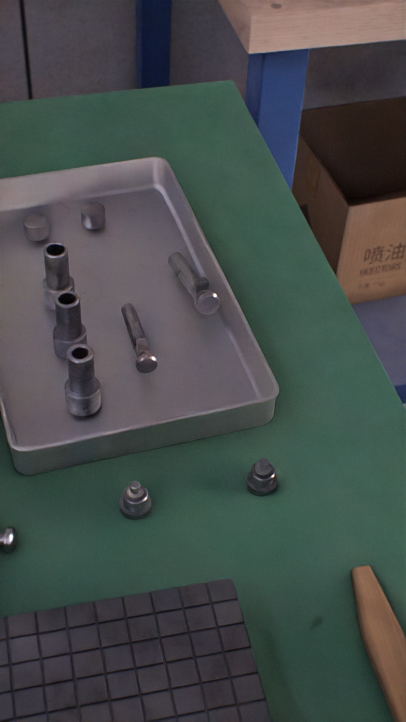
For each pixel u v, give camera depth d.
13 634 0.446
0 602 0.485
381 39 0.977
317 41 0.960
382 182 1.767
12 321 0.622
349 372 0.605
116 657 0.440
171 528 0.520
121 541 0.513
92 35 1.678
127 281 0.653
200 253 0.661
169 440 0.553
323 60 1.828
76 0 1.628
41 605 0.485
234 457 0.555
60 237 0.682
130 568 0.502
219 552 0.510
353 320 0.637
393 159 1.738
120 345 0.611
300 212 0.715
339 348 0.619
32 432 0.560
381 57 1.855
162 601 0.461
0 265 0.659
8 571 0.497
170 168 0.703
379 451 0.562
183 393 0.585
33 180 0.693
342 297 0.652
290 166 1.111
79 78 1.729
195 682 0.434
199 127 0.787
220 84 0.834
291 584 0.499
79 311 0.577
